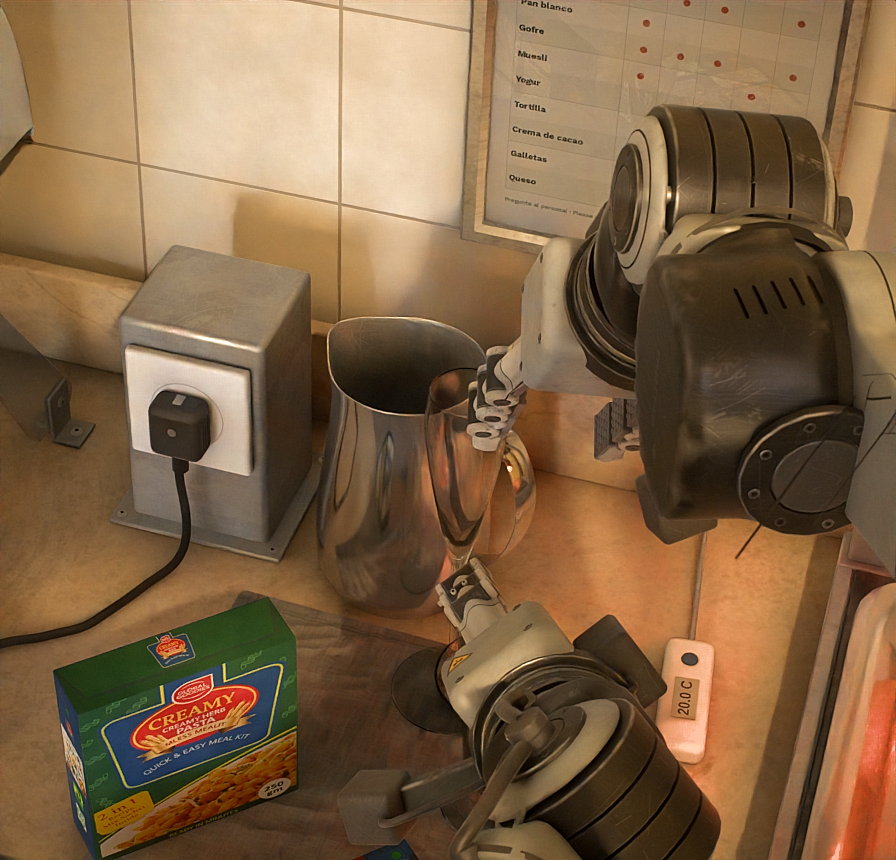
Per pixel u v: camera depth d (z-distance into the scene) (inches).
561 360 30.39
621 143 49.33
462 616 34.31
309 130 52.19
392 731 47.75
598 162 49.87
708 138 26.00
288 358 50.58
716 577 52.36
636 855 25.87
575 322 30.25
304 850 44.86
